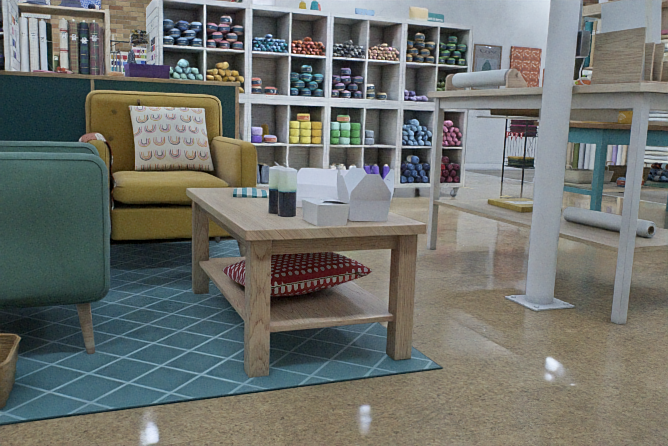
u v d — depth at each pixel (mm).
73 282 1883
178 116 3400
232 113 3779
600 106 2529
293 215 2000
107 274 1939
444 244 3943
